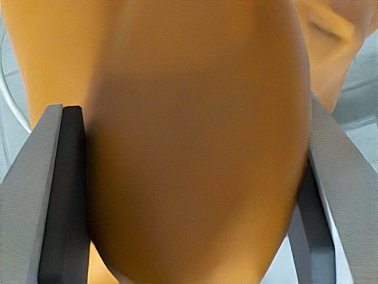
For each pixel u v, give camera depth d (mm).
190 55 102
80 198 106
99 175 108
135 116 106
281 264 1491
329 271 88
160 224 95
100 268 119
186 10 105
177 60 103
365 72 1575
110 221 101
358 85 1570
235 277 89
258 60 97
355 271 79
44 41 139
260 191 91
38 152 104
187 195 94
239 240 89
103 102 114
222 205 91
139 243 96
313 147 99
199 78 100
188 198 94
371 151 1490
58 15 136
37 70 141
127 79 110
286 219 92
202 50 101
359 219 86
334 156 97
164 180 98
